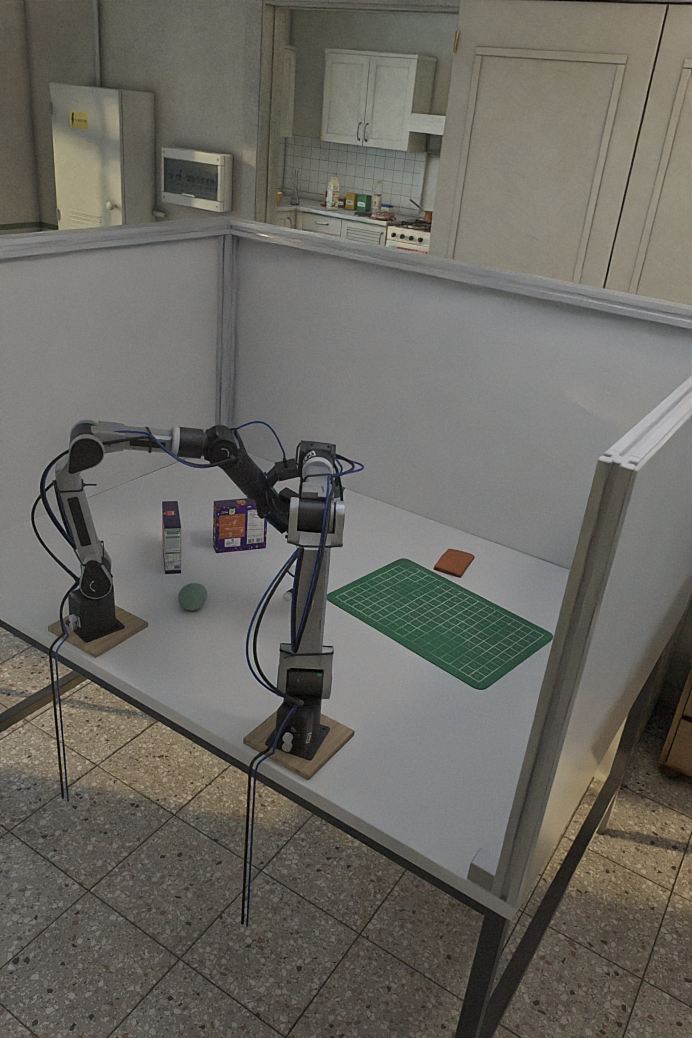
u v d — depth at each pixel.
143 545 2.055
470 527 2.263
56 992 1.784
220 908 2.001
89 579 1.618
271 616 1.826
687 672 2.779
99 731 2.505
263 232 2.284
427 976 1.892
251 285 2.407
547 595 2.010
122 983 1.814
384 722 1.546
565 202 1.950
